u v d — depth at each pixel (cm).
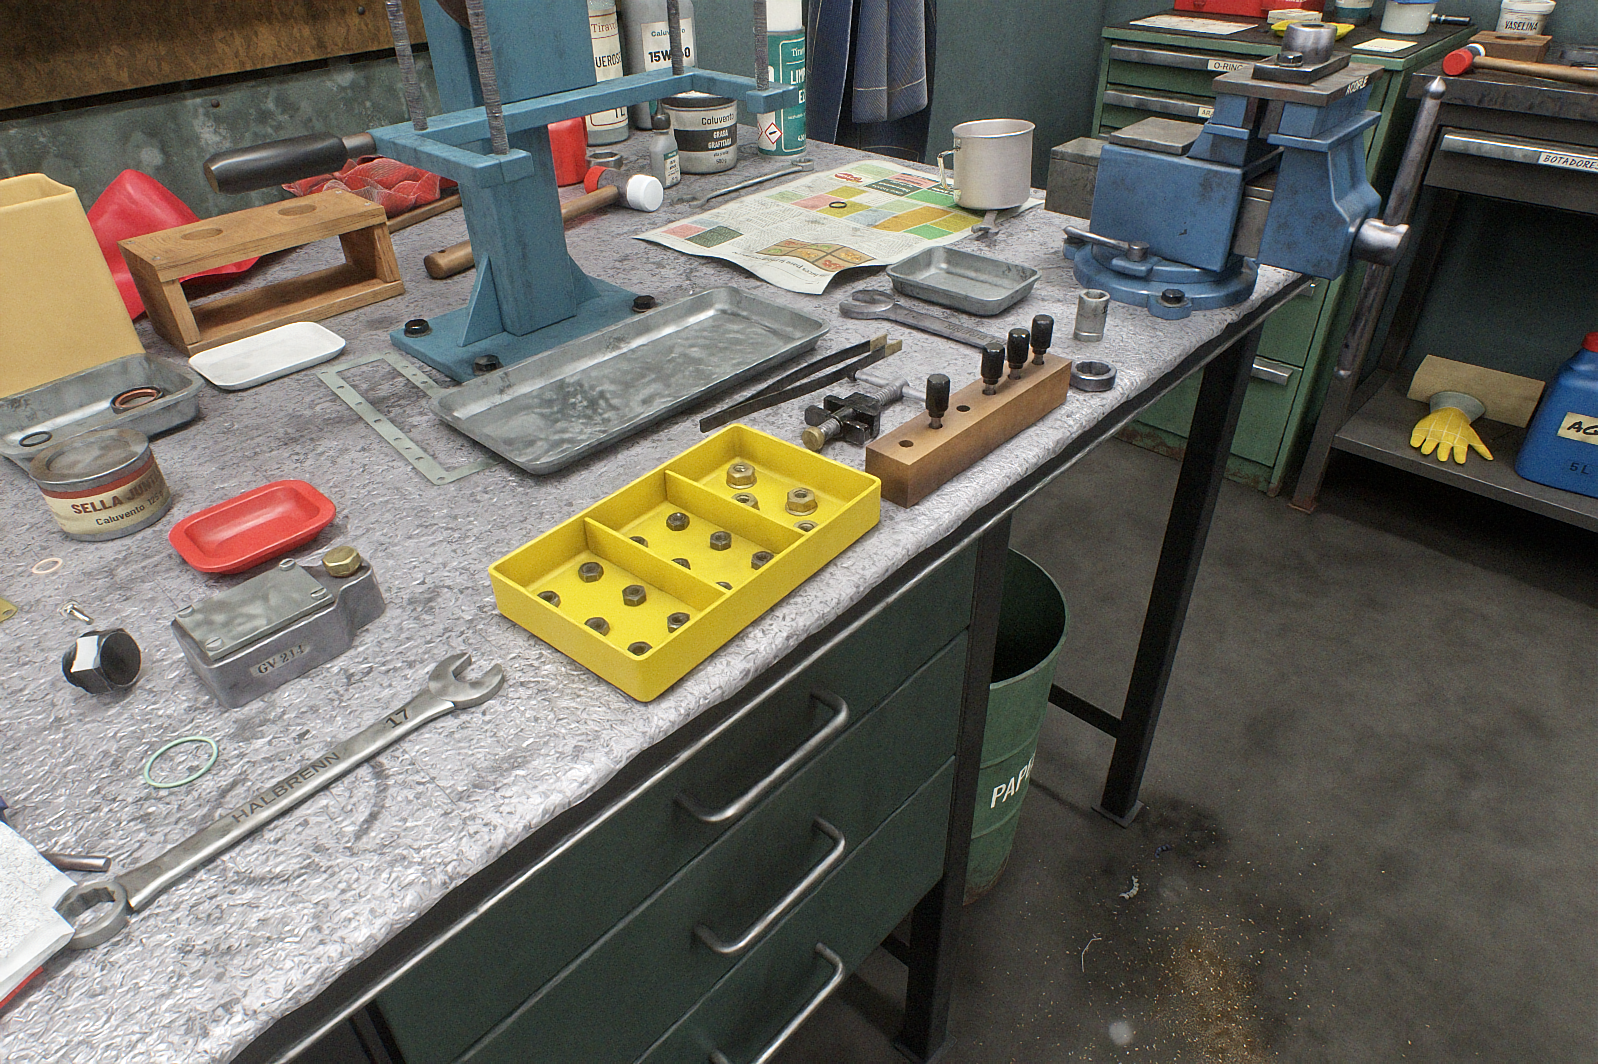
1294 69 77.5
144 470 63.9
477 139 67.8
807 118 179.7
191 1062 36.7
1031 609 135.2
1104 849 149.6
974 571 77.5
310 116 121.5
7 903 39.3
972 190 110.1
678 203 118.6
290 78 118.3
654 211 116.7
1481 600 195.2
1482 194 173.6
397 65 126.7
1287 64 77.9
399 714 49.8
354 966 40.9
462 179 59.4
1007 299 89.6
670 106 124.2
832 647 59.2
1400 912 140.1
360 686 52.4
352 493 67.8
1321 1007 129.2
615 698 51.3
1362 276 207.8
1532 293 212.6
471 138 67.5
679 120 124.7
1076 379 78.0
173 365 77.9
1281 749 165.0
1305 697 174.6
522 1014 55.8
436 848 44.0
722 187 121.8
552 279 85.4
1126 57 202.1
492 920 50.8
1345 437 208.2
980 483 67.6
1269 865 146.8
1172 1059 124.1
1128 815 153.9
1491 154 167.4
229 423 76.2
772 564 55.3
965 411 69.6
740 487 66.5
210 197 116.9
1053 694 154.3
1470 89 166.5
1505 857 147.2
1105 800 154.1
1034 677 117.3
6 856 41.0
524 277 83.3
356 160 127.5
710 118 124.4
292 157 61.1
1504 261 213.6
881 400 75.2
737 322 89.7
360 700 51.5
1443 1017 127.8
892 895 91.5
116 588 59.6
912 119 200.2
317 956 40.0
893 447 64.8
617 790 49.5
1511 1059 123.4
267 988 38.9
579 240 108.9
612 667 50.9
